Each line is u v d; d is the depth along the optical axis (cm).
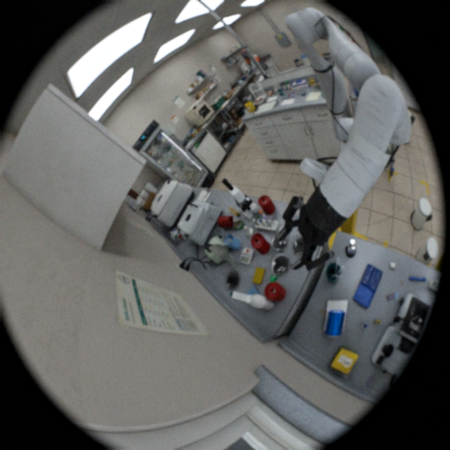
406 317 15.1
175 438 8.3
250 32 279.8
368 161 11.5
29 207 20.7
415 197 56.8
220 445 10.2
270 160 244.3
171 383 16.9
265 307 59.1
